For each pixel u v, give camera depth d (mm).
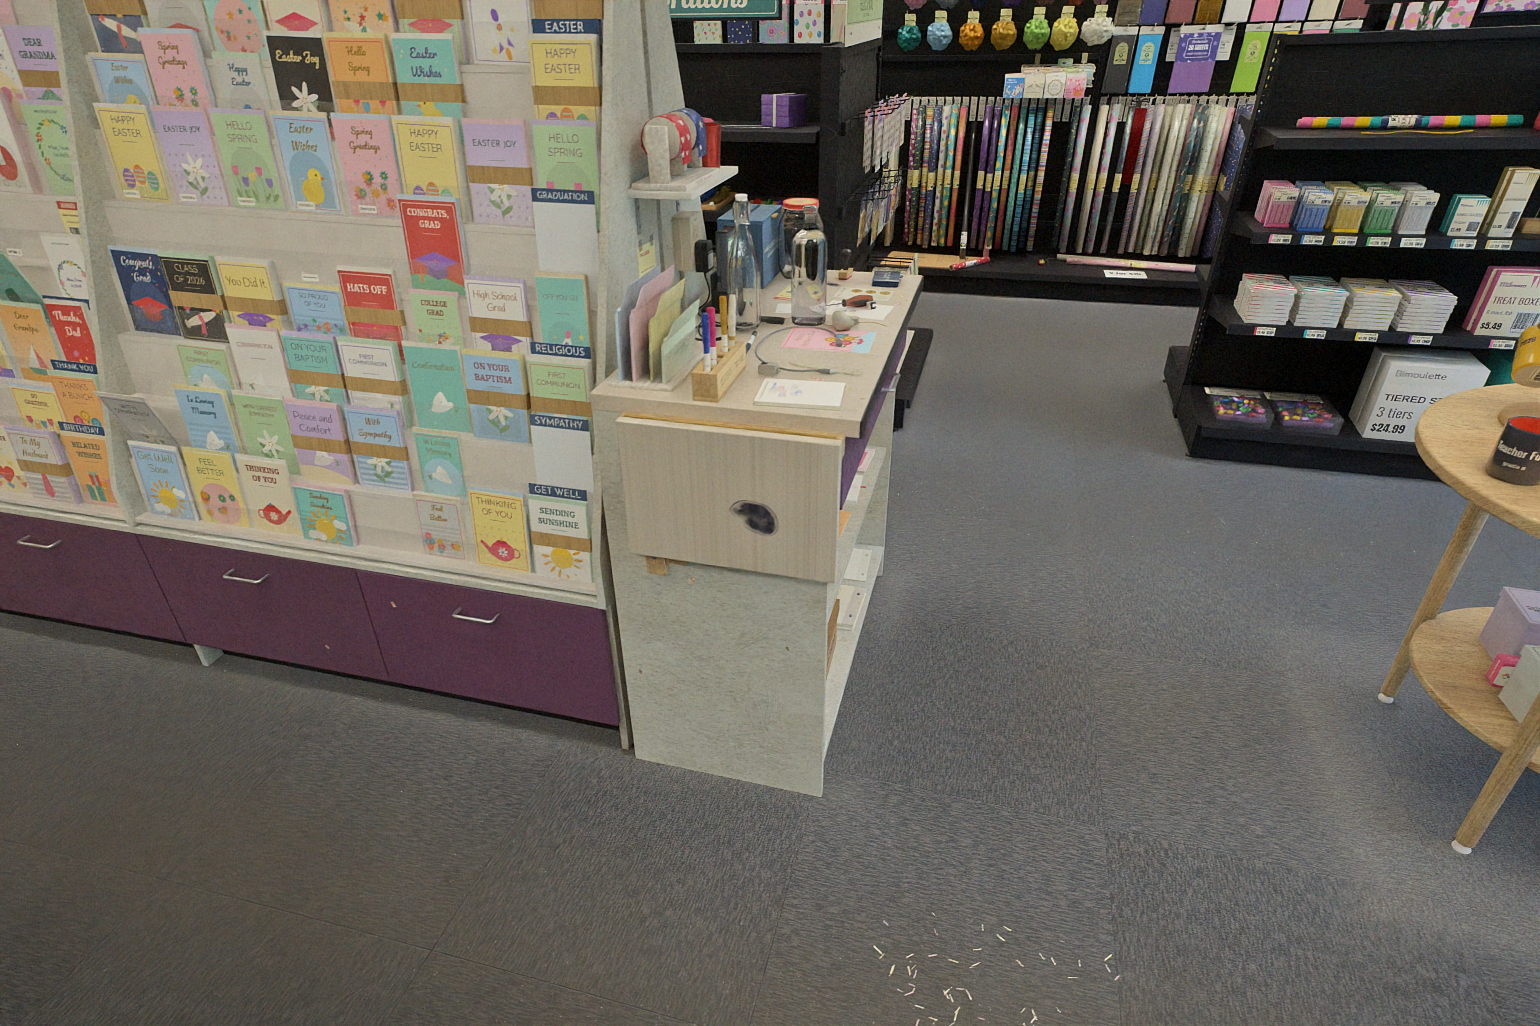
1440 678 1826
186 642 2369
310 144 1742
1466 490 1525
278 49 1712
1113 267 4988
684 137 1600
